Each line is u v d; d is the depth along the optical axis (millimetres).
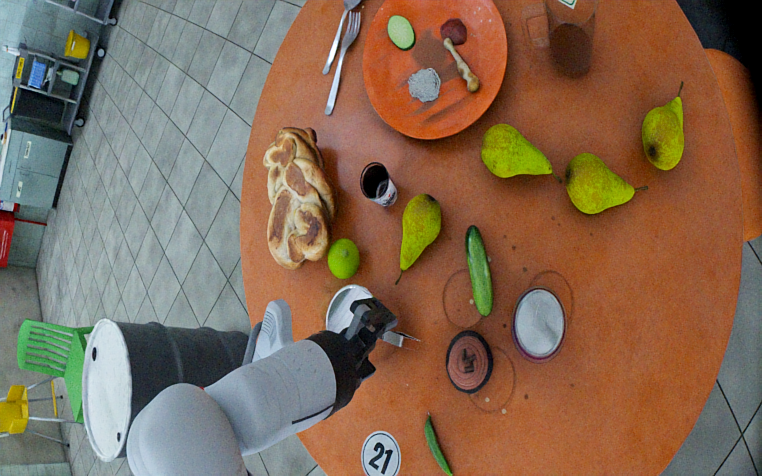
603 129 170
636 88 116
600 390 190
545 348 208
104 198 3394
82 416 2508
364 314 330
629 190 145
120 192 3079
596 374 196
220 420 262
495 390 316
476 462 328
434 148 393
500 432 304
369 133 490
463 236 362
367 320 328
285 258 575
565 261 236
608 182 160
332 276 559
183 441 245
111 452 1343
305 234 535
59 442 3848
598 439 185
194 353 1412
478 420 333
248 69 1734
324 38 556
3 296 5183
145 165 2706
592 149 189
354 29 495
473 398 343
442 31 350
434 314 401
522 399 282
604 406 183
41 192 4700
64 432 4091
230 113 1864
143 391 1236
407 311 438
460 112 342
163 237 2424
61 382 4263
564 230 235
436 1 347
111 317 3088
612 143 162
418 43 390
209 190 2011
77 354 2528
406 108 420
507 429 296
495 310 322
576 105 198
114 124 3311
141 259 2678
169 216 2371
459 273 368
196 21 2172
